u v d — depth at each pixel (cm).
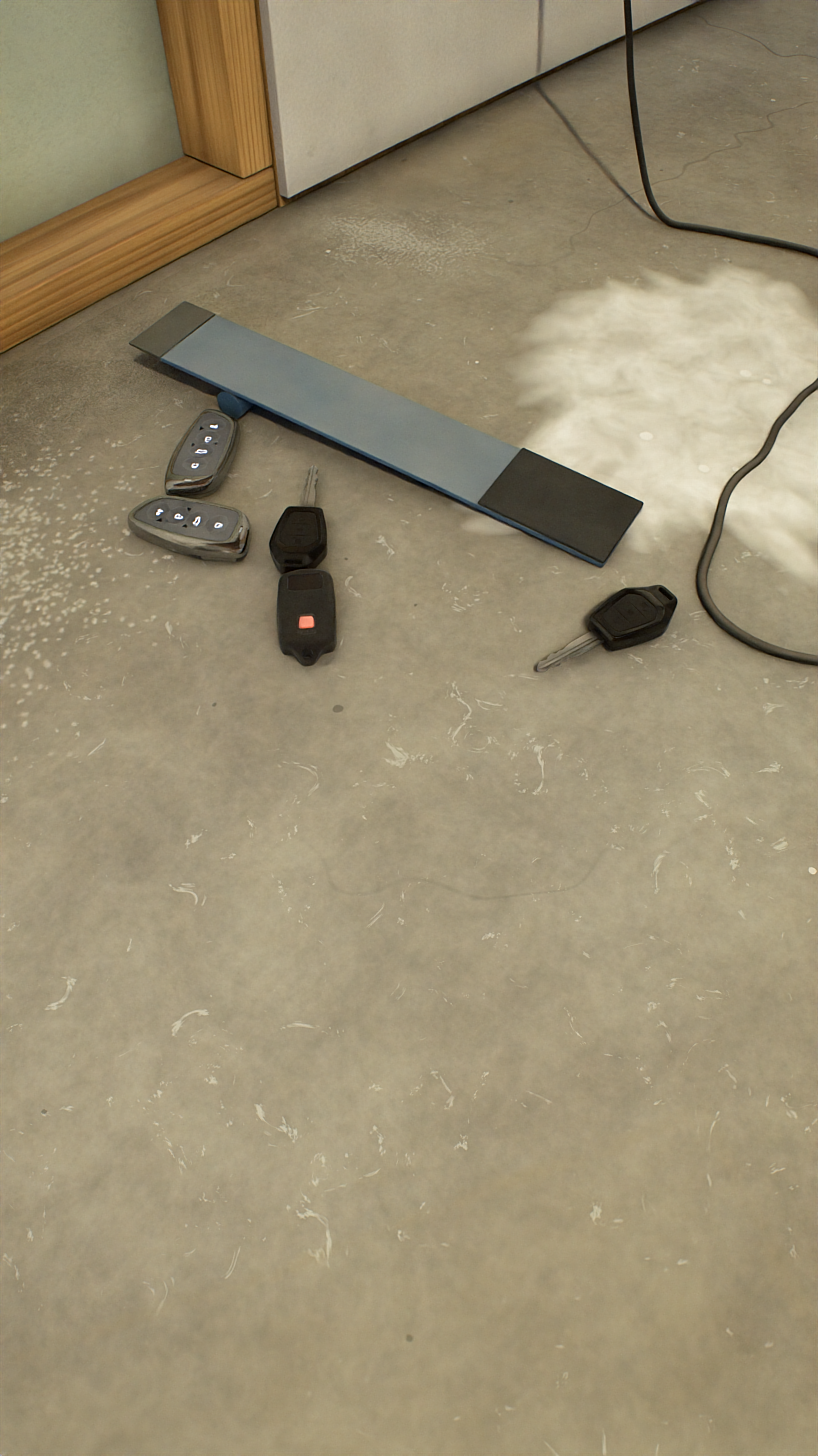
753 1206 36.5
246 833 46.4
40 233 73.4
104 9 68.3
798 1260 35.4
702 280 75.1
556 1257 35.6
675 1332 34.1
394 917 43.8
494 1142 38.1
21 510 60.1
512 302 73.2
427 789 47.8
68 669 52.5
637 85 98.1
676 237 79.1
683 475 61.1
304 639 51.9
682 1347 33.8
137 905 44.3
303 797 47.6
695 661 52.4
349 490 60.7
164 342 65.3
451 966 42.5
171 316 66.9
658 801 47.2
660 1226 36.2
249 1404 32.9
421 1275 35.3
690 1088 39.2
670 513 59.0
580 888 44.6
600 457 62.2
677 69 100.9
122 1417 32.7
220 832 46.5
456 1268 35.5
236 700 51.1
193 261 77.4
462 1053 40.2
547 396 66.2
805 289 74.4
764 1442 32.0
